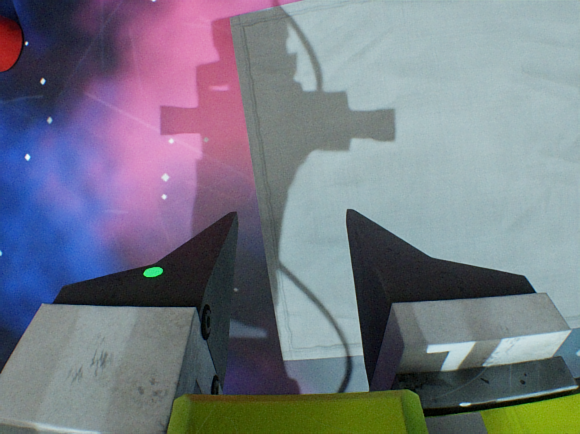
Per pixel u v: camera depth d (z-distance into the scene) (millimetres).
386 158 262
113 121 295
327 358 289
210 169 286
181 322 69
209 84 278
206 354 79
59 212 315
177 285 82
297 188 275
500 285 78
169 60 280
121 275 86
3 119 315
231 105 277
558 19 228
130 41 284
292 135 271
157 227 300
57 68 299
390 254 95
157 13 277
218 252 98
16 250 330
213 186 287
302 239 280
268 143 275
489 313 69
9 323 345
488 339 64
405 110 256
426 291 78
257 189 281
